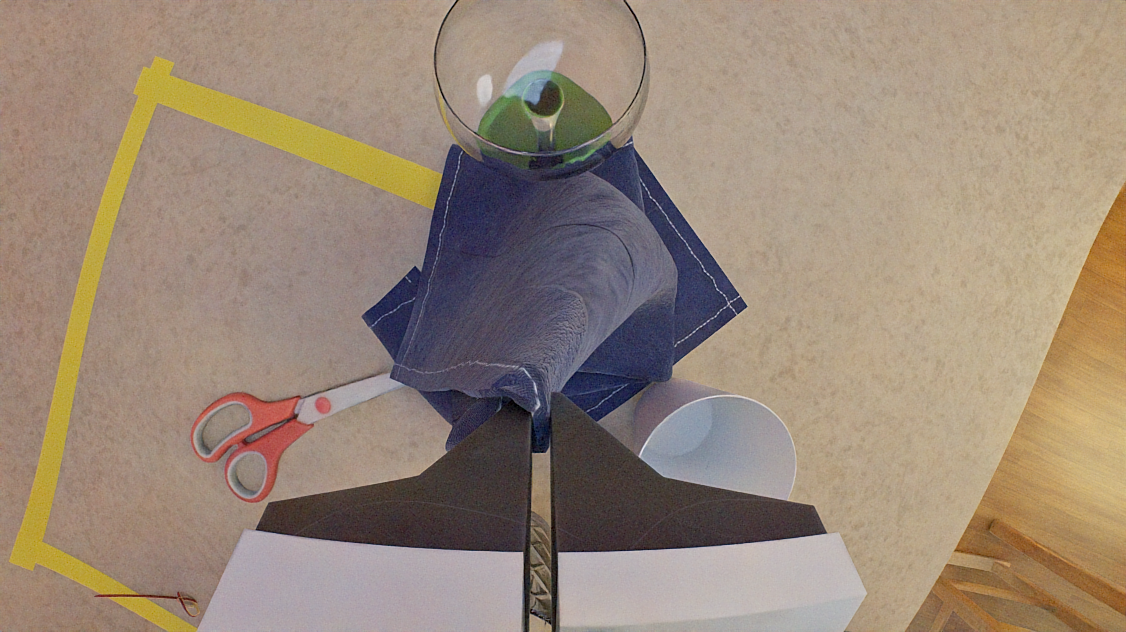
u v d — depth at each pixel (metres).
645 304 0.338
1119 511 1.283
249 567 0.061
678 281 0.358
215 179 0.355
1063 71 0.341
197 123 0.351
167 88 0.347
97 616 0.391
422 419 0.369
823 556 0.064
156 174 0.354
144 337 0.366
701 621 0.058
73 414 0.373
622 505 0.079
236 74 0.347
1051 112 0.344
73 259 0.360
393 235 0.358
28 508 0.381
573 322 0.144
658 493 0.083
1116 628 1.318
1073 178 0.349
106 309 0.364
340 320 0.363
